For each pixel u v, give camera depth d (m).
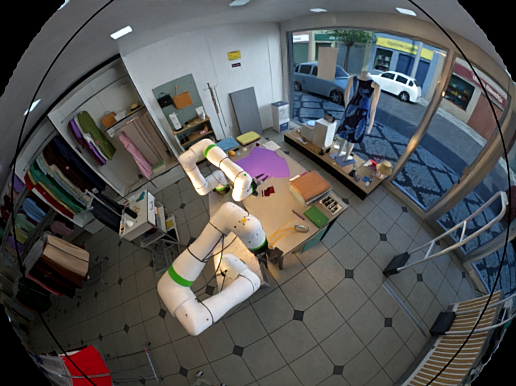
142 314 1.412
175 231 2.057
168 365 1.025
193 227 2.193
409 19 0.498
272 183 1.396
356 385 0.731
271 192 1.321
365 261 1.559
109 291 1.589
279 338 1.218
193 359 1.101
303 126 2.789
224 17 1.256
